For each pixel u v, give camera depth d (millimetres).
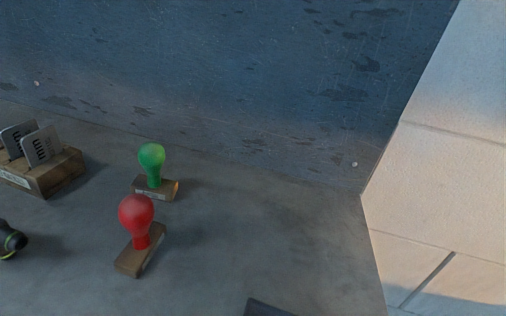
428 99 326
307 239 313
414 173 385
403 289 528
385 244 473
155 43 337
